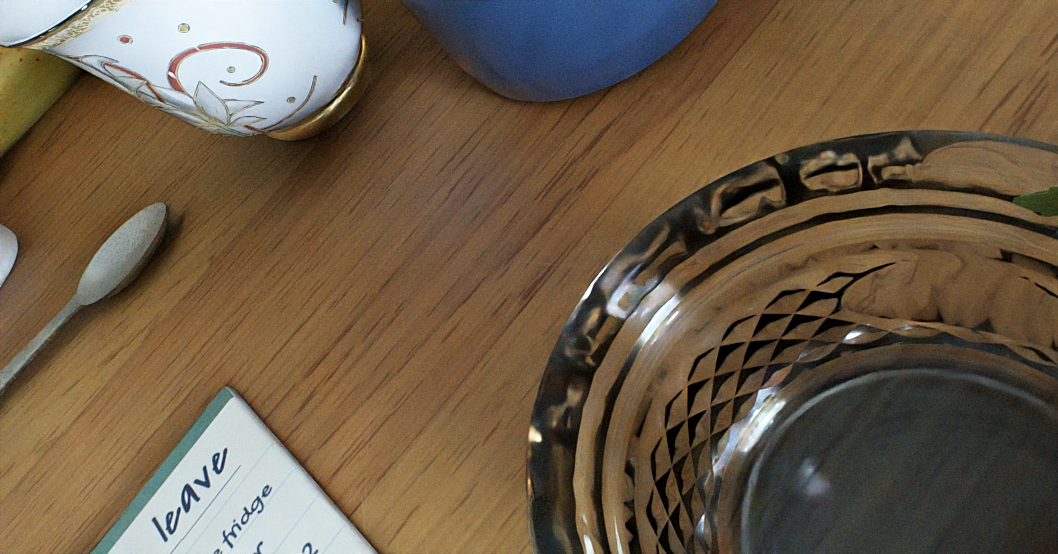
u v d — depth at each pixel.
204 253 0.237
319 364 0.185
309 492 0.161
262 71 0.198
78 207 0.300
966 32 0.142
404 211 0.198
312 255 0.209
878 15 0.154
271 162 0.244
